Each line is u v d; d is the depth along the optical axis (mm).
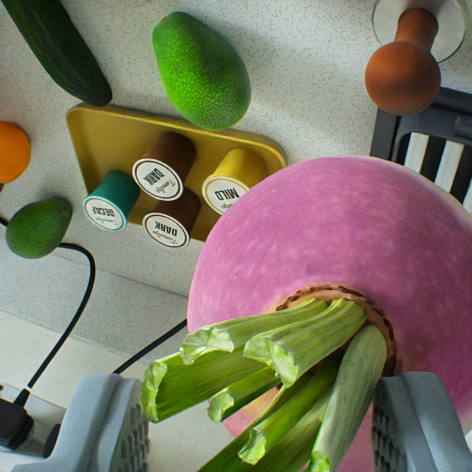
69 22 468
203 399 107
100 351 681
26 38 458
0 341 688
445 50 373
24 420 566
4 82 562
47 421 581
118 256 704
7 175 586
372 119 451
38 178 652
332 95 448
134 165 511
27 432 569
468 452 85
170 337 679
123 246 686
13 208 713
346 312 115
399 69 314
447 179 398
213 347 93
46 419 583
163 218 548
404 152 427
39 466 83
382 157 434
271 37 431
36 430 575
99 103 506
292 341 89
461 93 395
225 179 485
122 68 500
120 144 563
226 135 491
